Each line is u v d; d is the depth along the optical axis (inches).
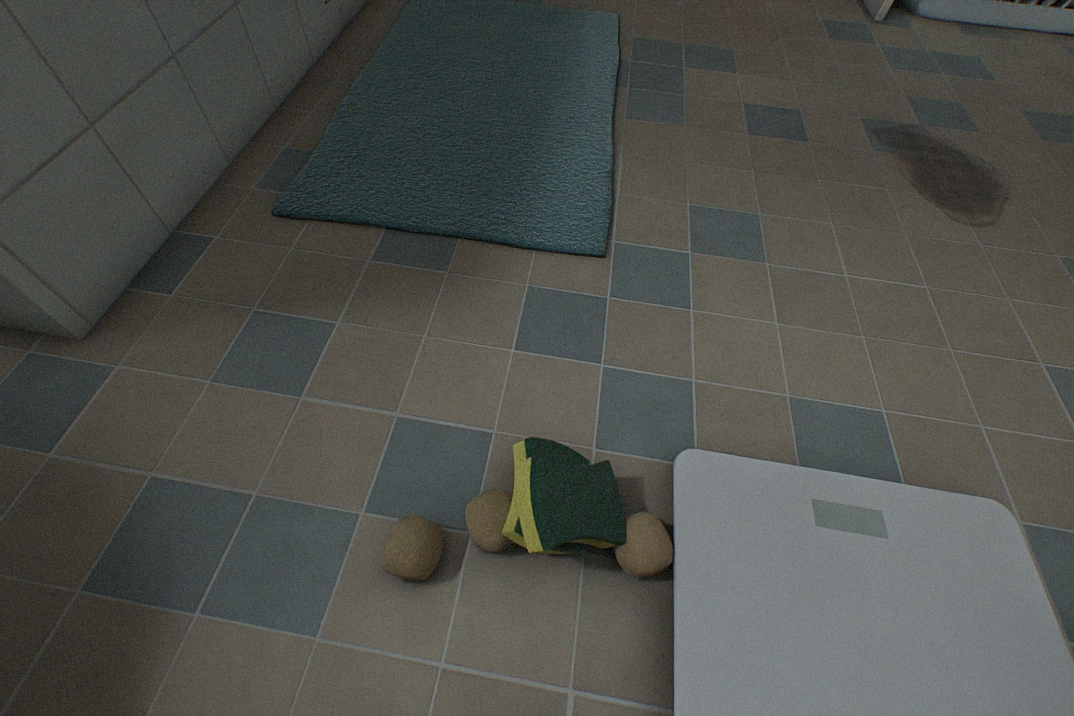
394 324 22.23
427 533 15.80
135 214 22.63
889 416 20.60
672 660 15.35
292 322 22.07
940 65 38.64
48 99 18.24
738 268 25.13
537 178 28.35
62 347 20.83
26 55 17.32
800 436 19.90
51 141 18.58
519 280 24.05
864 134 32.64
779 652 14.58
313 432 19.13
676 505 16.94
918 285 25.00
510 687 14.79
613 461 18.97
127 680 14.50
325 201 26.31
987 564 16.25
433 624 15.63
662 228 26.60
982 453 19.81
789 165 30.33
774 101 34.54
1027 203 29.17
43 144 18.32
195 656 14.90
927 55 39.53
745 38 39.90
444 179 27.95
